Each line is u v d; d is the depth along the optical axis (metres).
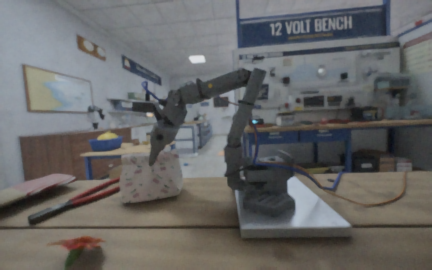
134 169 0.286
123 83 3.843
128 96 4.014
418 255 0.154
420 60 1.755
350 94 1.871
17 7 1.917
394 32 4.040
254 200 0.219
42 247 0.191
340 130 1.501
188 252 0.172
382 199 0.251
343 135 1.502
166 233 0.203
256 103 2.051
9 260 0.175
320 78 1.978
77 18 2.707
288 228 0.182
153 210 0.256
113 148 1.636
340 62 1.950
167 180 0.292
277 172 0.234
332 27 2.052
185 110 0.301
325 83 1.977
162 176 0.290
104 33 3.281
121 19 2.934
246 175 0.241
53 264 0.167
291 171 0.233
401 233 0.182
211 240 0.187
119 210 0.261
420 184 0.292
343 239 0.178
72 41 2.596
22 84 1.927
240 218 0.203
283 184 0.236
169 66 5.686
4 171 1.734
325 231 0.180
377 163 1.616
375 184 0.302
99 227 0.225
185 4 2.638
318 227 0.181
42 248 0.189
